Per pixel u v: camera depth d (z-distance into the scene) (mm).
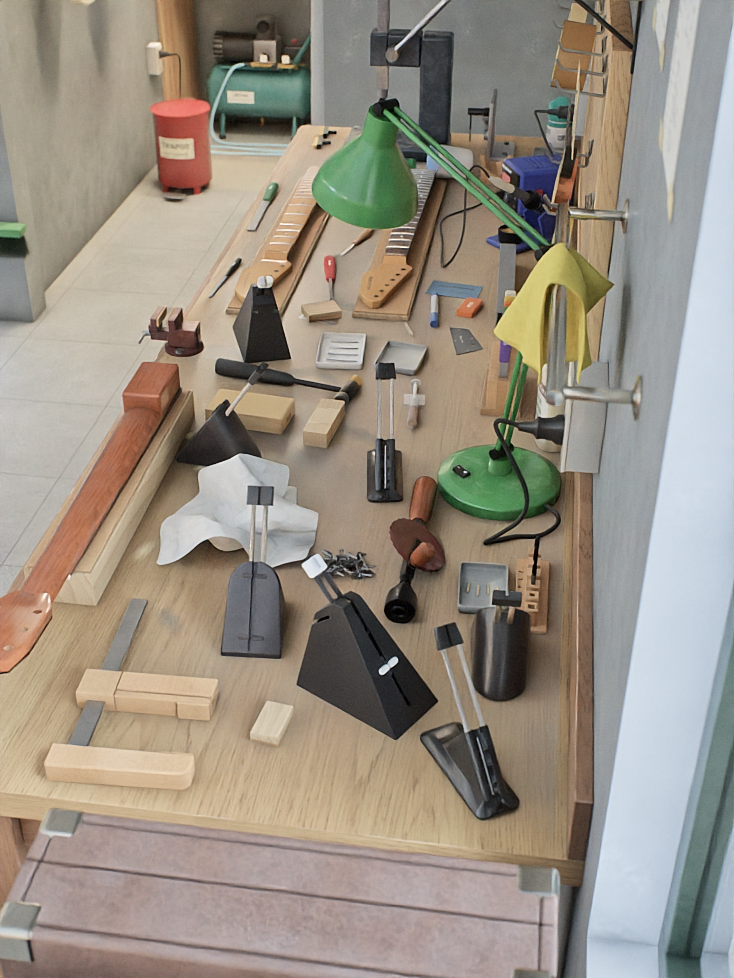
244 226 2530
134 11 5089
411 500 1659
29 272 4139
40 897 895
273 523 1575
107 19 4792
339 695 1354
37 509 3279
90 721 1322
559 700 1373
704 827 952
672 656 912
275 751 1307
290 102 5703
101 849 931
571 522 1659
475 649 1385
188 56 5822
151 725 1338
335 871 915
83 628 1472
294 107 5717
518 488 1680
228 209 5096
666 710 940
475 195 1541
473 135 3029
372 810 1240
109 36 4830
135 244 4783
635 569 950
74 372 3915
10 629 1333
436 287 2280
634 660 919
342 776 1278
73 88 4513
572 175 2038
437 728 1324
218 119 6106
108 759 1263
